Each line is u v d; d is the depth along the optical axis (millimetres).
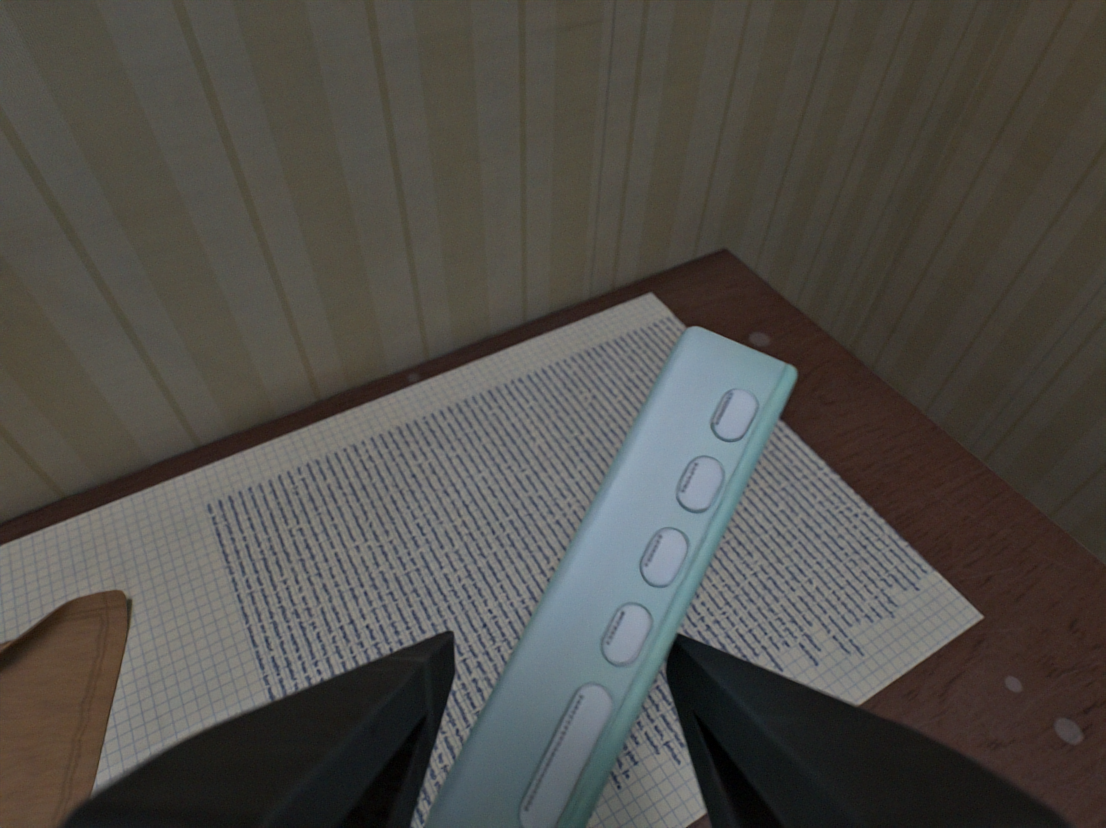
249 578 320
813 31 391
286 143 286
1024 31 469
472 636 303
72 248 272
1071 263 499
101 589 315
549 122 344
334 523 338
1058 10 448
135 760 270
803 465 364
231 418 370
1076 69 452
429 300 384
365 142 303
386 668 113
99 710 281
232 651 298
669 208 431
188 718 281
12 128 237
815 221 523
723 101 393
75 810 67
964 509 349
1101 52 437
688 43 353
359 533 335
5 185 247
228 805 69
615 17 323
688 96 377
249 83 264
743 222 479
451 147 326
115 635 300
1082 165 470
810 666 297
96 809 67
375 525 338
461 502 347
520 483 354
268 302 333
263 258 316
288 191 301
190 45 246
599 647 121
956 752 79
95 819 66
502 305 415
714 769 111
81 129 247
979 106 513
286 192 301
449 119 316
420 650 124
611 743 116
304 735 86
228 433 376
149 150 262
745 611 312
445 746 275
